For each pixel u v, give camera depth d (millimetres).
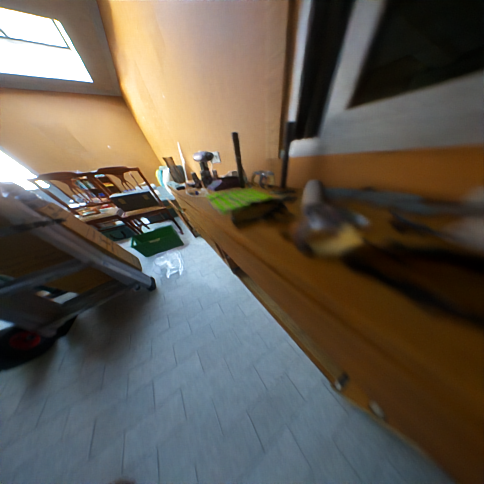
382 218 255
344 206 309
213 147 921
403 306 116
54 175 1243
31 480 383
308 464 368
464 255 131
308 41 326
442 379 85
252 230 259
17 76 1854
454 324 102
